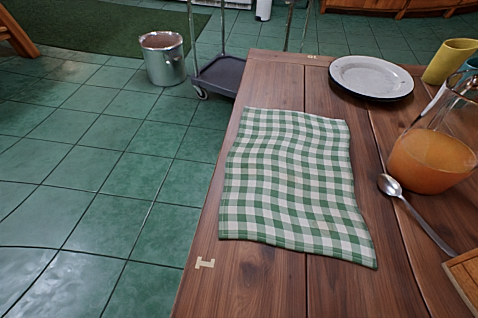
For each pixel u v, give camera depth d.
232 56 2.151
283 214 0.515
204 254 0.459
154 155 1.629
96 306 1.071
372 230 0.503
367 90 0.810
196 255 0.457
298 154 0.628
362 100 0.793
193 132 1.784
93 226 1.297
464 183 0.592
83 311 1.062
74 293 1.102
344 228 0.501
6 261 1.192
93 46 2.519
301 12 3.378
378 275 0.448
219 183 0.562
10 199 1.388
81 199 1.397
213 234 0.484
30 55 2.277
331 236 0.489
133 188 1.457
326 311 0.407
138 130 1.773
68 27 2.741
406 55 2.673
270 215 0.513
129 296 1.096
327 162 0.614
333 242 0.481
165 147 1.677
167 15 3.112
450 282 0.450
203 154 1.650
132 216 1.342
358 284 0.436
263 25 3.050
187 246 1.247
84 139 1.695
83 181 1.475
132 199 1.409
